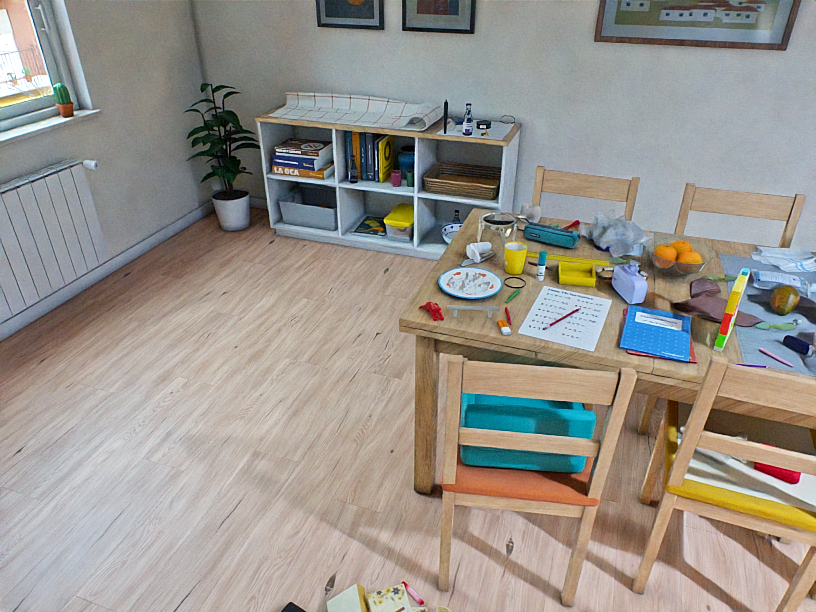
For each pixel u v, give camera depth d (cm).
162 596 181.2
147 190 374.3
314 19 361.1
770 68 297.4
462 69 346.8
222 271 358.7
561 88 334.1
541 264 190.6
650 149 334.4
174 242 393.0
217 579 186.0
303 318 314.2
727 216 338.4
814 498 152.9
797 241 332.7
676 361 156.7
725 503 153.5
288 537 199.1
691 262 188.8
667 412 183.2
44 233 296.9
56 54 310.1
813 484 156.8
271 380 270.0
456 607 178.2
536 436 144.4
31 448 233.8
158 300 329.8
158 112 371.5
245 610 177.4
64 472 223.3
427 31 340.6
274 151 382.9
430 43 345.6
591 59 322.0
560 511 158.5
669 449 168.2
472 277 194.3
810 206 321.9
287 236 401.0
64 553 193.8
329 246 387.9
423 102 364.1
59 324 309.2
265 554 193.6
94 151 331.1
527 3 318.9
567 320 173.3
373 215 411.6
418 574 187.5
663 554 193.6
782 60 294.1
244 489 216.4
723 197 225.2
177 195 401.2
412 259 372.2
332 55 368.5
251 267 363.0
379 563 190.8
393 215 375.1
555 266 202.2
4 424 245.4
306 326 307.7
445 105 320.3
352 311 320.1
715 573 187.8
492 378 133.9
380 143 352.3
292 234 398.7
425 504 210.7
